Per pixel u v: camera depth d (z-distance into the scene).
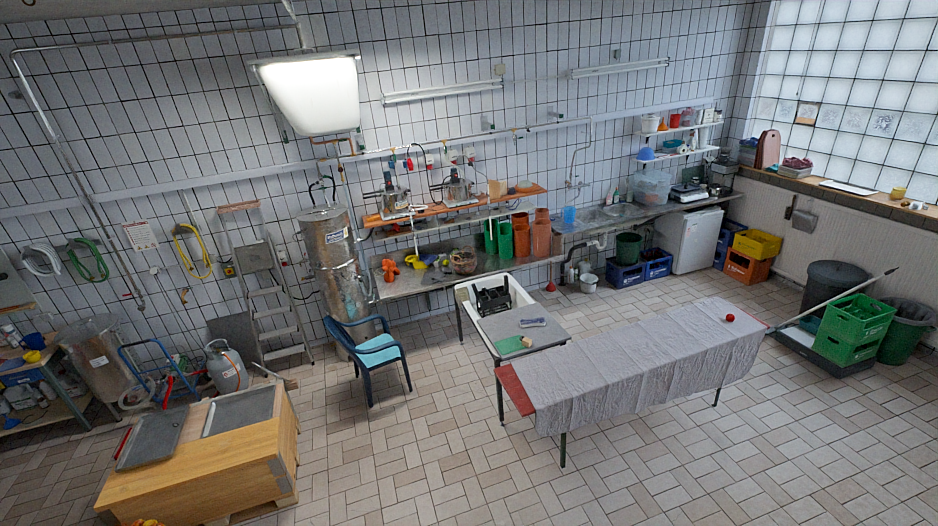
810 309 4.027
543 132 4.793
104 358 3.909
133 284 4.093
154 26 3.399
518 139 4.739
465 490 3.257
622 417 3.722
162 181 3.875
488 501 3.164
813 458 3.230
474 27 4.111
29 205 3.604
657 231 5.779
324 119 3.533
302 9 3.641
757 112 5.278
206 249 4.224
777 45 4.873
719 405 3.741
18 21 3.113
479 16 4.082
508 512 3.078
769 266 5.246
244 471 2.998
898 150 4.035
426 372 4.450
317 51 3.807
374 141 4.284
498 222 5.116
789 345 4.214
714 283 5.416
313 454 3.674
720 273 5.608
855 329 3.614
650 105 5.050
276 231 4.373
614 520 2.962
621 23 4.528
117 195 3.765
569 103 4.738
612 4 4.414
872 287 4.274
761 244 4.975
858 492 2.979
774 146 5.060
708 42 4.933
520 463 3.417
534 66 4.446
